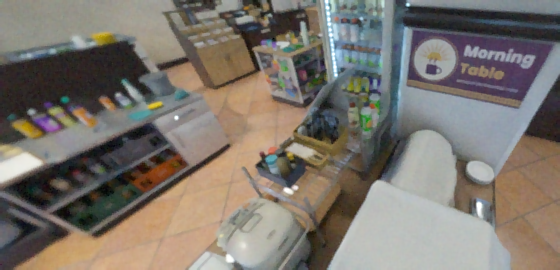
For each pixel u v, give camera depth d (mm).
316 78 3693
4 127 1498
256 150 2559
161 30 4432
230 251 710
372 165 1363
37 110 1600
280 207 836
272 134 2805
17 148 1464
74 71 1706
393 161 1458
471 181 1327
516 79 1064
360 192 1261
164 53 4574
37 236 1586
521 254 1622
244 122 3026
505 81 1090
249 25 4223
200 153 2262
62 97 1687
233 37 3874
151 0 4181
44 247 1663
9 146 1431
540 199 2011
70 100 1726
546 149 2571
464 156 1500
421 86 1319
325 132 1083
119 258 1600
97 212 1696
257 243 718
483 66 1094
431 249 618
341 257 592
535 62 987
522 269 1541
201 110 2158
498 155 1372
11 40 3009
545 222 1828
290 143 1050
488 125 1280
